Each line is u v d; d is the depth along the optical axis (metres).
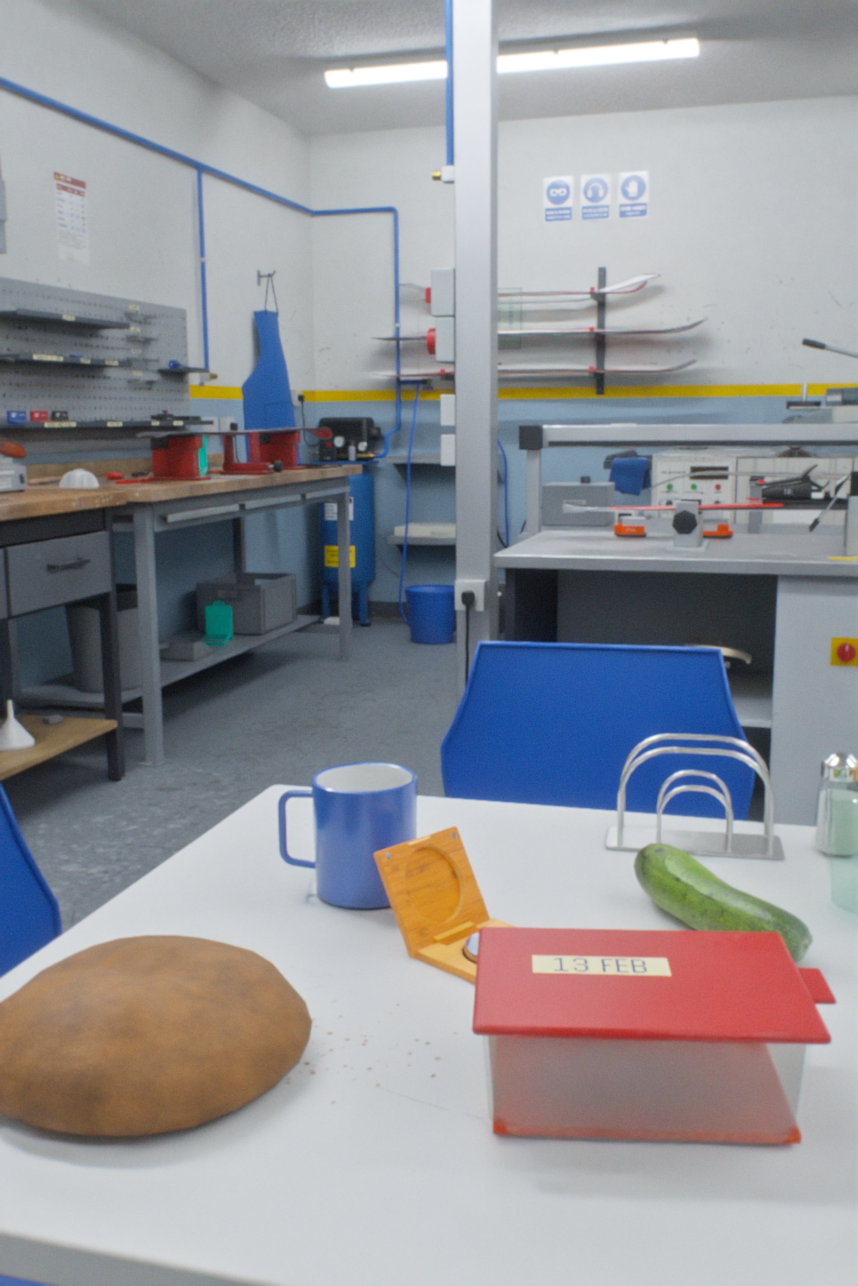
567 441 3.464
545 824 1.150
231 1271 0.550
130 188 4.927
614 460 5.626
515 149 6.395
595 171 6.305
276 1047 0.689
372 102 5.984
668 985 0.669
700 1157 0.631
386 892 0.949
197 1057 0.657
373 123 6.410
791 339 6.183
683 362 6.344
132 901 0.974
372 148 6.596
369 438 6.695
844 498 2.860
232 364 5.884
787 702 2.780
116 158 4.818
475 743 1.742
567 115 6.273
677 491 5.578
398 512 6.896
